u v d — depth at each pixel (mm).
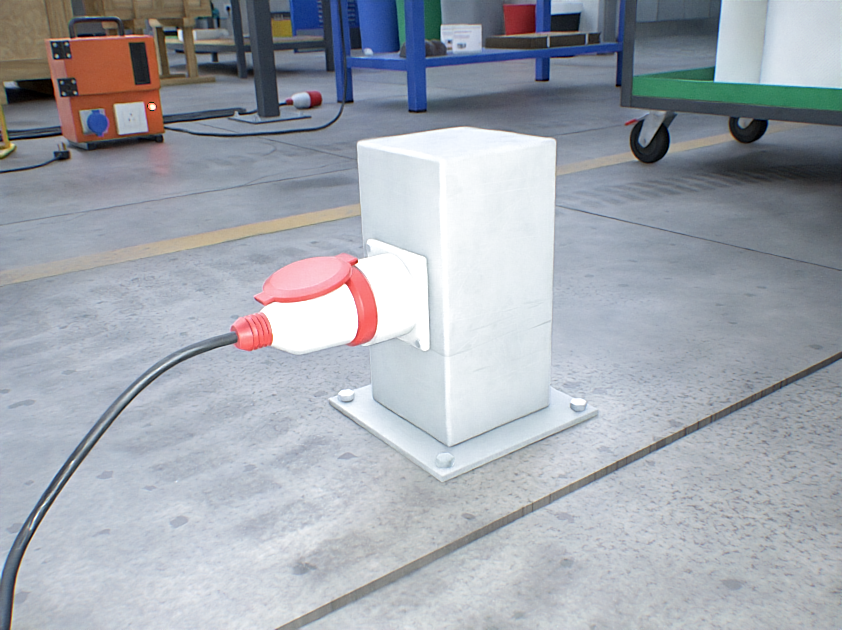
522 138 669
